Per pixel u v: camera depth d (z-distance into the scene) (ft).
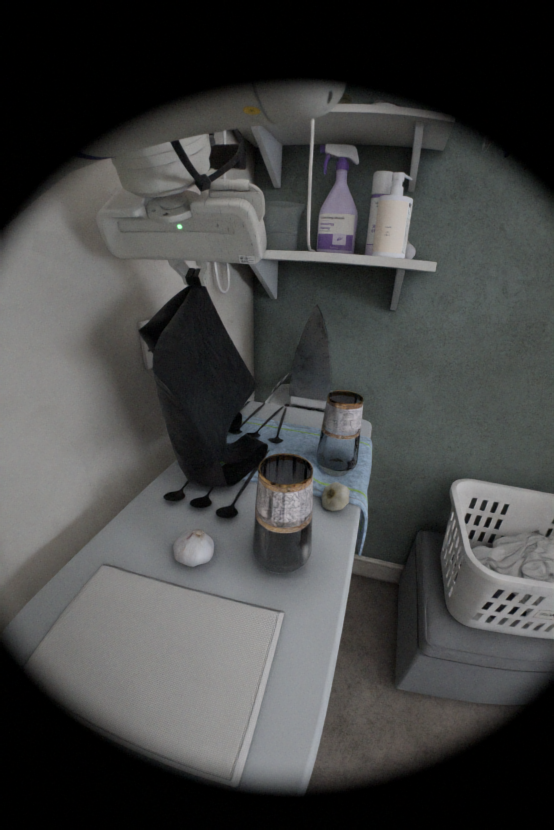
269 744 0.778
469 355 2.878
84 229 1.244
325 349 2.627
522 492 3.067
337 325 3.099
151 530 1.473
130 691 0.856
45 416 1.274
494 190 2.193
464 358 2.904
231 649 1.011
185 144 0.785
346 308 3.000
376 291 2.853
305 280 2.980
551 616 2.279
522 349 2.709
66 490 1.446
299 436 2.322
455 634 2.619
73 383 1.389
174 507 1.622
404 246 2.187
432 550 3.482
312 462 1.960
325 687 0.932
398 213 2.047
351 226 2.418
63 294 1.236
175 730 0.776
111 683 0.867
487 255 2.450
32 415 1.212
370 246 2.445
